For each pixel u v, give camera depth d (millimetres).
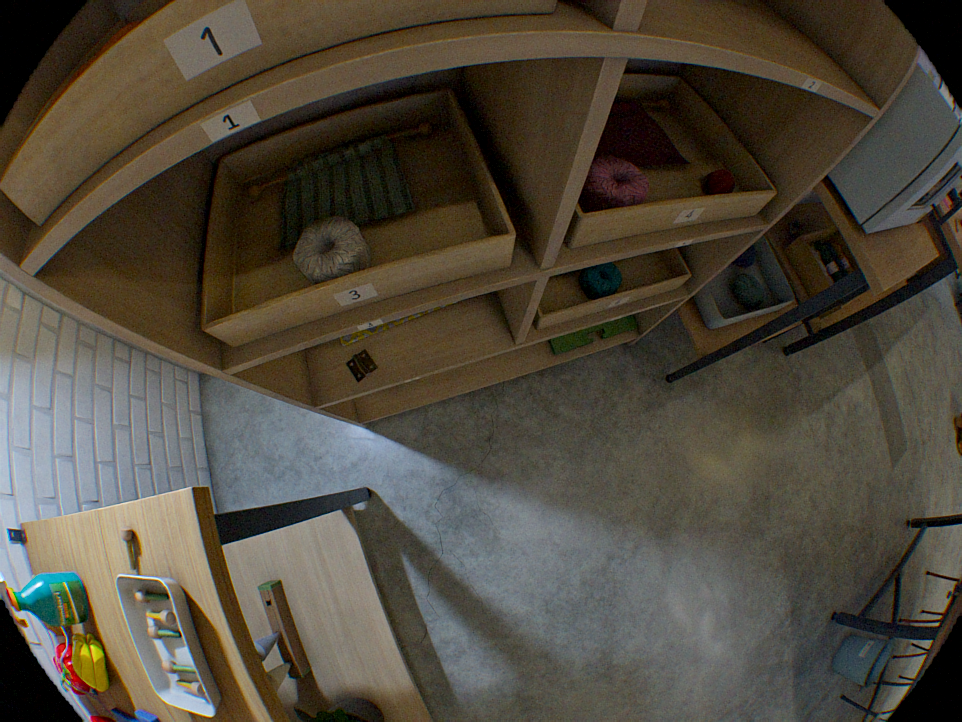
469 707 794
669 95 523
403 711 647
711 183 445
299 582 739
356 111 422
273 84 124
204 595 252
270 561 749
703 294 886
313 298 352
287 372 578
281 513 485
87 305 180
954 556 746
